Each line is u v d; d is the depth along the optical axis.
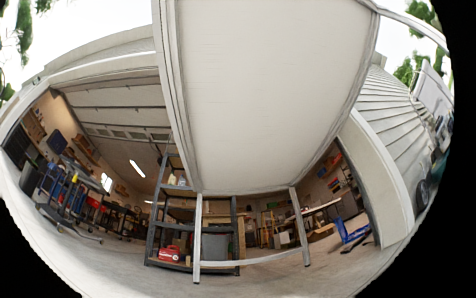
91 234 0.885
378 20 0.279
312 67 0.491
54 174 1.638
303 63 0.483
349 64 0.467
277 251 1.745
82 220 0.899
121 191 4.743
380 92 0.929
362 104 0.760
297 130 0.697
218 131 0.686
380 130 0.515
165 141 3.166
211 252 0.895
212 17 0.400
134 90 2.349
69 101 2.461
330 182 3.695
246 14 0.393
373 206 0.286
